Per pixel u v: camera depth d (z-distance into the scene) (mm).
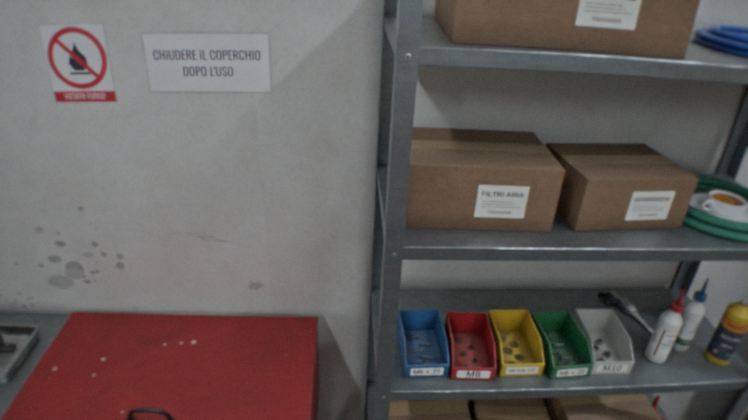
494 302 1448
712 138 1292
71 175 1289
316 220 1381
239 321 1453
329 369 1667
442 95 1218
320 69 1177
